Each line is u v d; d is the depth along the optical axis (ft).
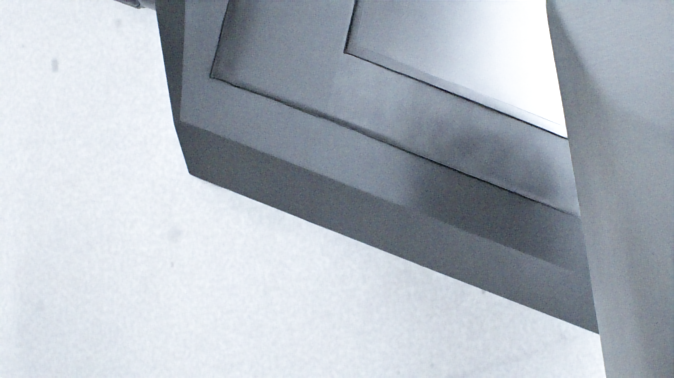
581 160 0.234
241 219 0.619
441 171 0.510
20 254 0.629
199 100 0.523
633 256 0.174
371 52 0.512
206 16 0.524
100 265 0.625
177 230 0.622
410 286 0.609
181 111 0.524
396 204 0.511
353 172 0.513
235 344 0.617
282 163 0.518
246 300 0.617
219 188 0.620
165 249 0.622
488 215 0.508
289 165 0.517
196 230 0.621
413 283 0.609
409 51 0.511
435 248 0.517
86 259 0.626
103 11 0.630
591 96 0.184
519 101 0.507
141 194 0.624
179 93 0.525
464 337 0.606
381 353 0.609
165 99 0.625
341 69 0.513
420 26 0.510
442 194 0.510
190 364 0.618
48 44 0.632
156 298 0.621
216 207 0.620
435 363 0.607
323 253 0.614
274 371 0.614
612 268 0.209
